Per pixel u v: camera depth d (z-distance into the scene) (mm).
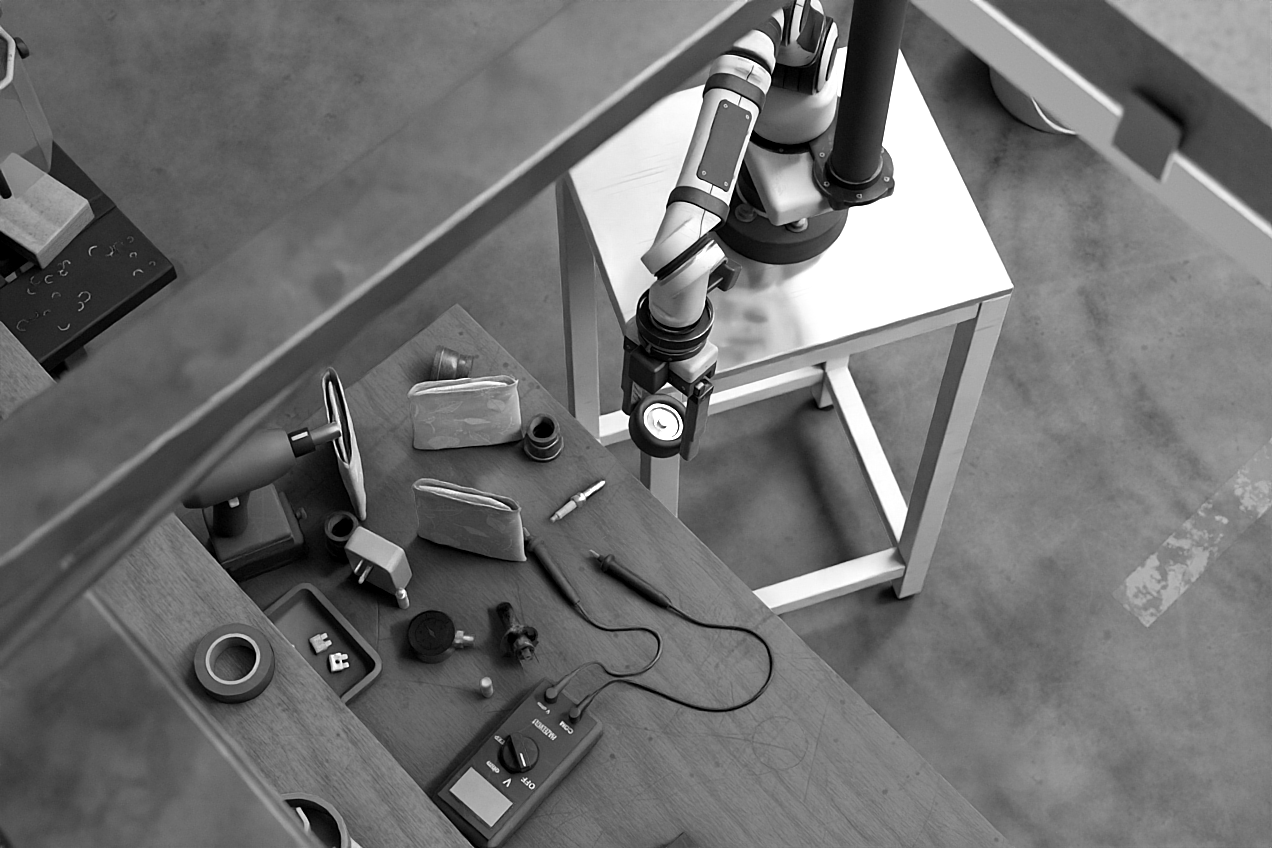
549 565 2228
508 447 2312
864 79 2055
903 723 3082
